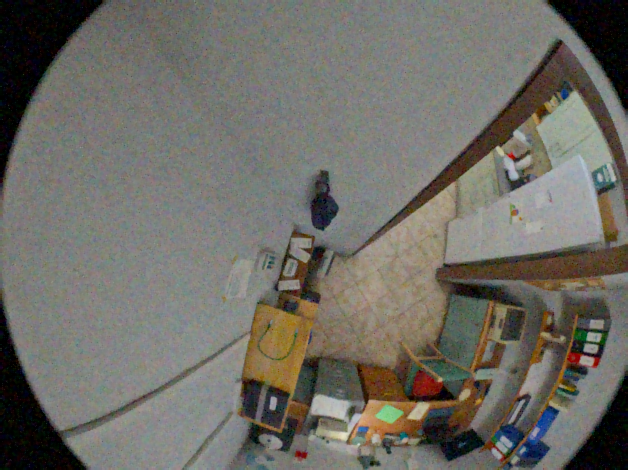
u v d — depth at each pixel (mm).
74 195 66
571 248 401
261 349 713
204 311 391
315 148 311
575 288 397
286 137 294
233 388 603
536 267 629
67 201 57
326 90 177
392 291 1959
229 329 538
